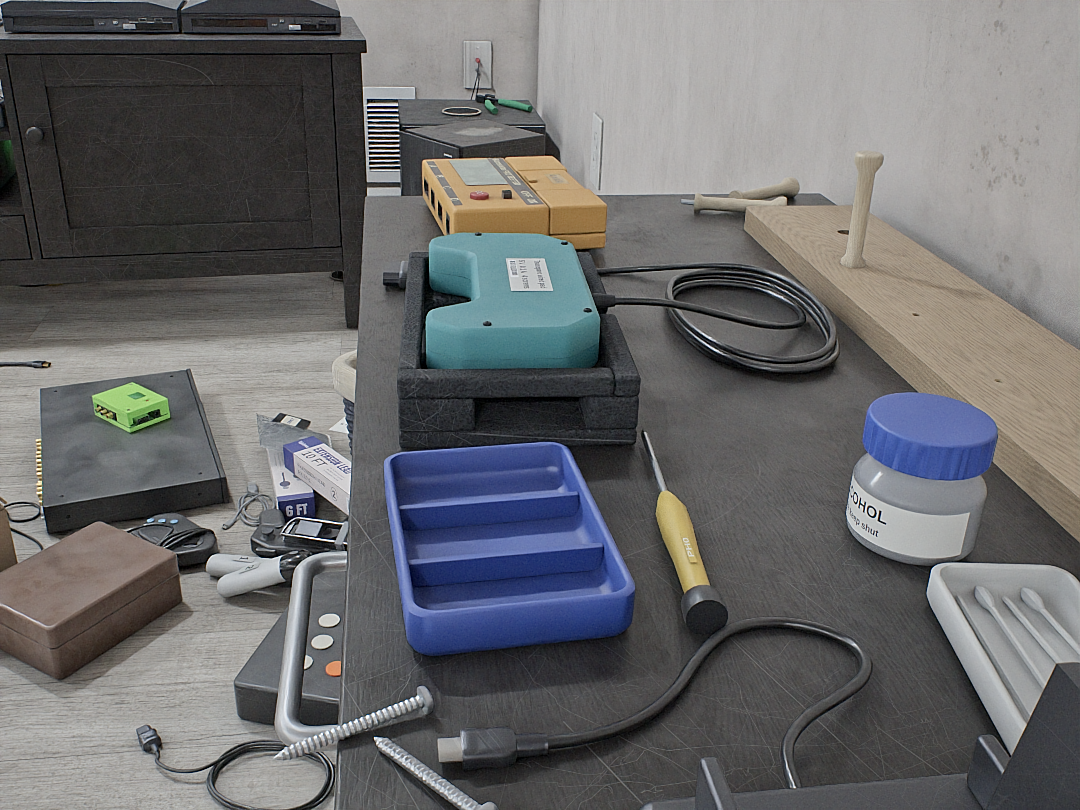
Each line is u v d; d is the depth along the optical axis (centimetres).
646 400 52.3
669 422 50.2
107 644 129.5
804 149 99.3
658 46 151.2
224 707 121.7
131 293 243.3
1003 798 22.5
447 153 199.1
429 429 46.7
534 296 50.5
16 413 187.1
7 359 207.9
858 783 27.0
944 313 60.0
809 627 35.8
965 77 71.2
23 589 128.2
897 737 31.6
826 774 30.2
